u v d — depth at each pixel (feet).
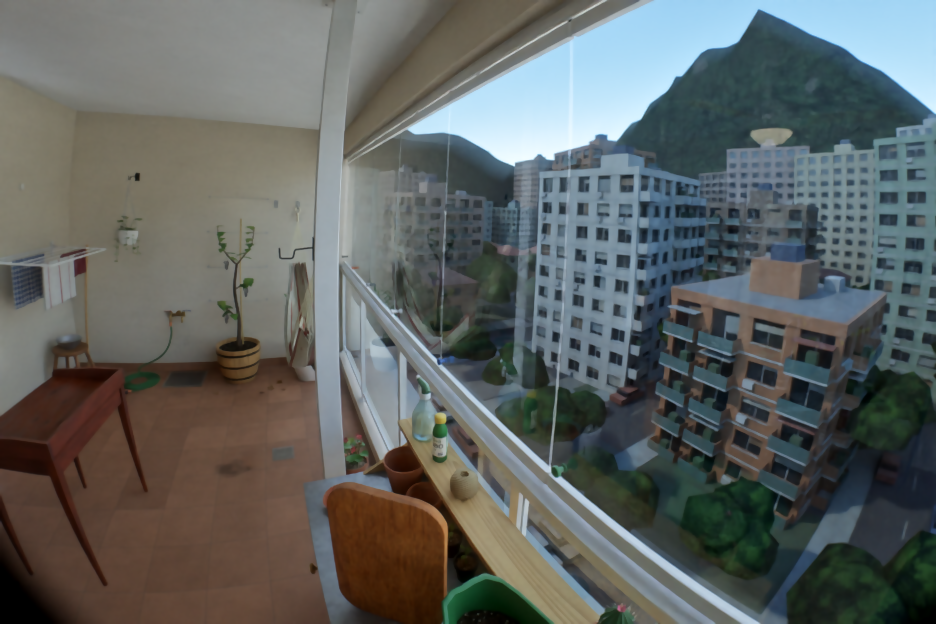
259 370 10.596
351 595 1.874
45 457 2.426
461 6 3.885
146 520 3.980
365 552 1.857
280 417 8.226
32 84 5.284
